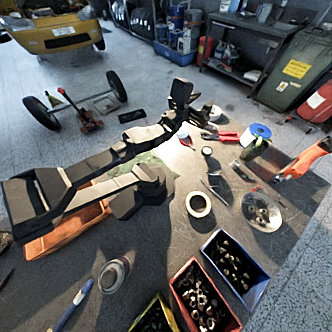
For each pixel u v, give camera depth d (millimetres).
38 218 173
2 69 2897
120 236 462
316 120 1711
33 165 1559
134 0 3960
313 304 936
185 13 2514
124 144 285
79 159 1606
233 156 650
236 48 2338
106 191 320
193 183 571
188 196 516
